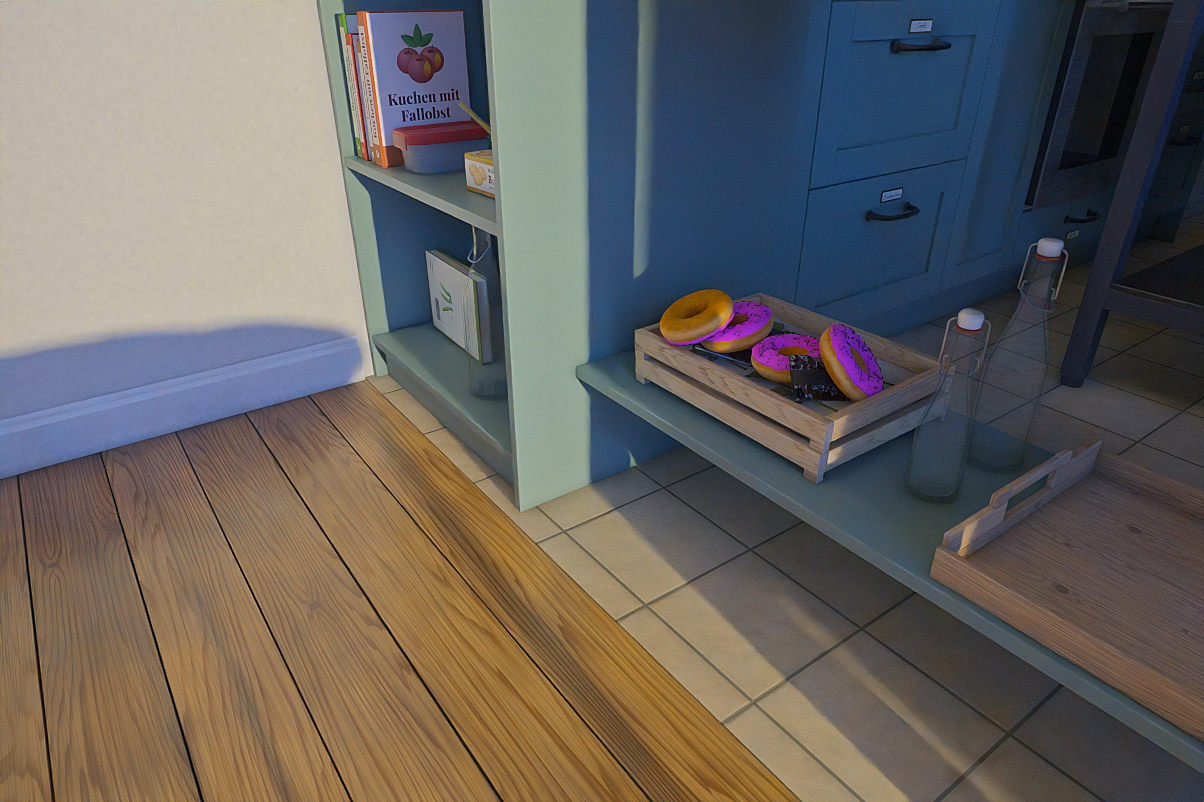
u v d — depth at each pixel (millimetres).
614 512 1236
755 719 886
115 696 916
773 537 1179
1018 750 849
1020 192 1823
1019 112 1702
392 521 1215
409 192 1244
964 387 1619
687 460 1371
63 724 881
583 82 1006
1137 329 1893
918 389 964
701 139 1160
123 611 1041
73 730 874
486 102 1566
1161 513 841
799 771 827
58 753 847
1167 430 1461
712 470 1343
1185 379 1651
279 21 1319
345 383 1632
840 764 834
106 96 1218
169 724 881
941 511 855
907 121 1481
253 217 1414
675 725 879
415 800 798
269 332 1511
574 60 986
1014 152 1754
